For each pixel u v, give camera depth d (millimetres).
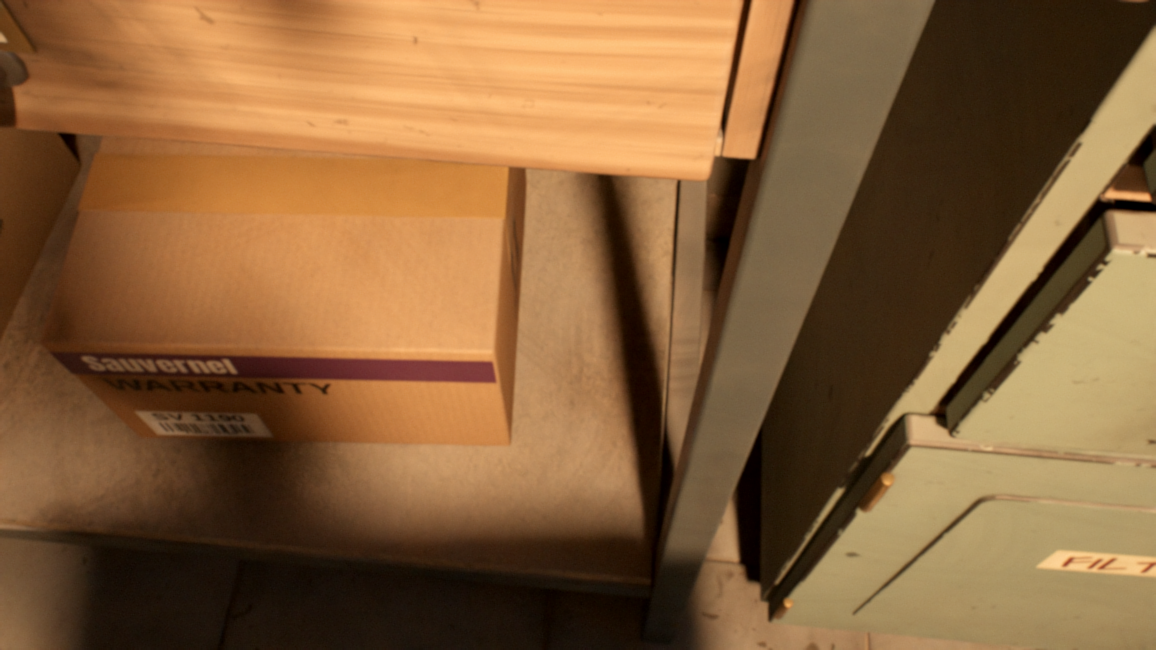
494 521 777
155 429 788
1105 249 338
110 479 792
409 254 690
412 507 782
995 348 431
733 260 364
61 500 784
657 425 815
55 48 264
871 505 561
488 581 796
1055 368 411
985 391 440
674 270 913
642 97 259
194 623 954
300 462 799
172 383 709
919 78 506
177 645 944
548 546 768
